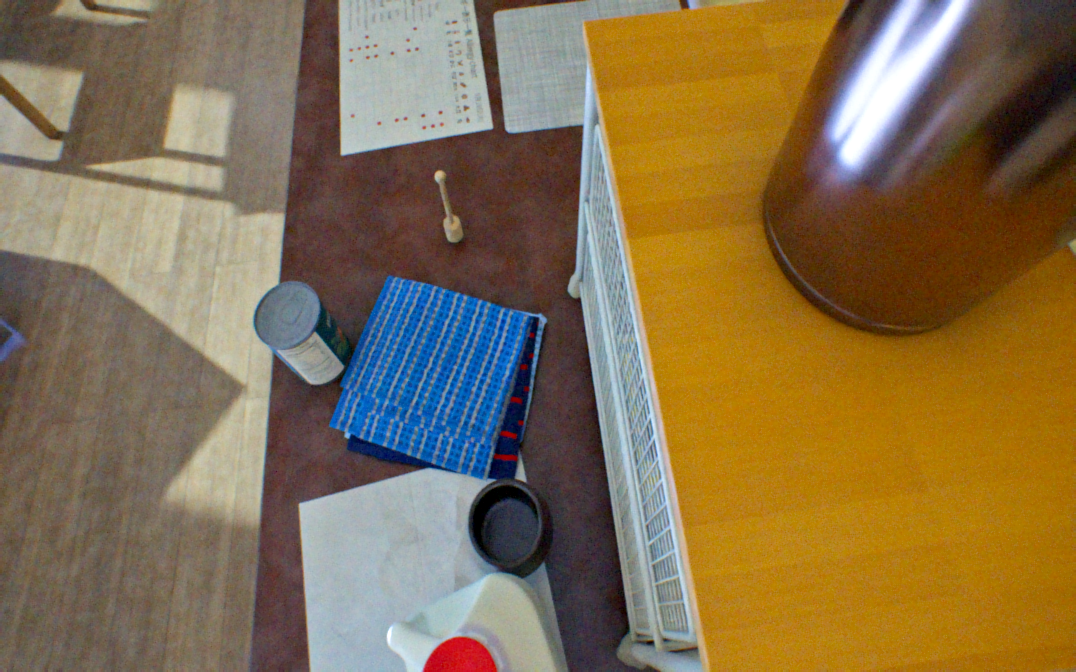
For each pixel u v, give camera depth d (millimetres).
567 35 837
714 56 365
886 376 278
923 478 258
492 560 496
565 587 548
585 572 553
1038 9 151
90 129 2156
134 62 2290
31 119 2063
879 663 230
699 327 292
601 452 598
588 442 603
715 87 355
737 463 264
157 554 1539
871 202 225
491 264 691
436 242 707
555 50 825
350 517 581
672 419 274
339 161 763
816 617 238
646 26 378
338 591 554
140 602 1493
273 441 616
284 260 705
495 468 588
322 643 536
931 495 255
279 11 2374
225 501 1589
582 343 647
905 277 241
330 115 796
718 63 363
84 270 1907
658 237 314
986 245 211
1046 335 283
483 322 634
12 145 2139
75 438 1677
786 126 341
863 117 211
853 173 225
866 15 201
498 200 728
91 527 1574
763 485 260
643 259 309
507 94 795
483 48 835
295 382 641
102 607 1492
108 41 2344
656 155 336
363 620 543
